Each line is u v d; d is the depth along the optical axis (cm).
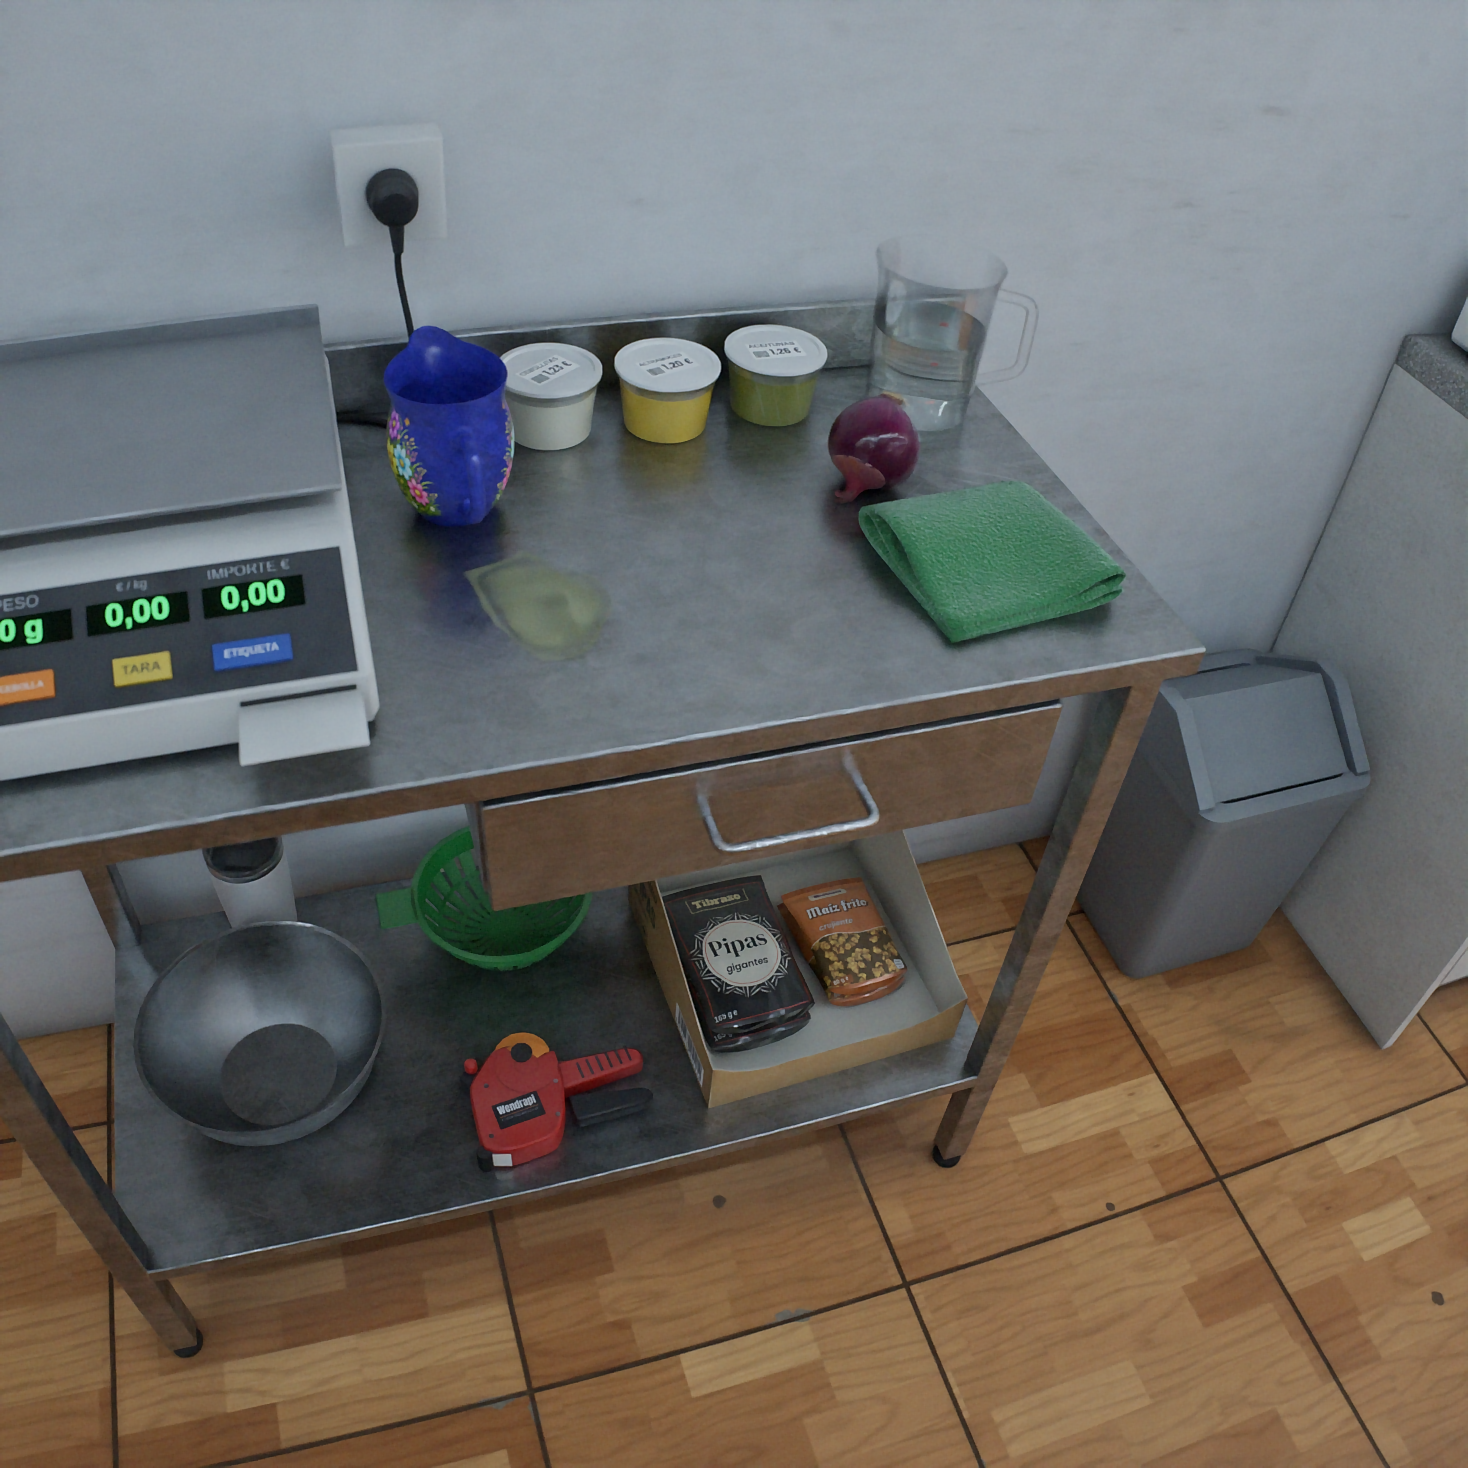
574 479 107.1
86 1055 156.7
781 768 90.2
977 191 118.9
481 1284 140.4
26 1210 140.5
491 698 86.8
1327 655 172.7
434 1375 132.2
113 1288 135.3
